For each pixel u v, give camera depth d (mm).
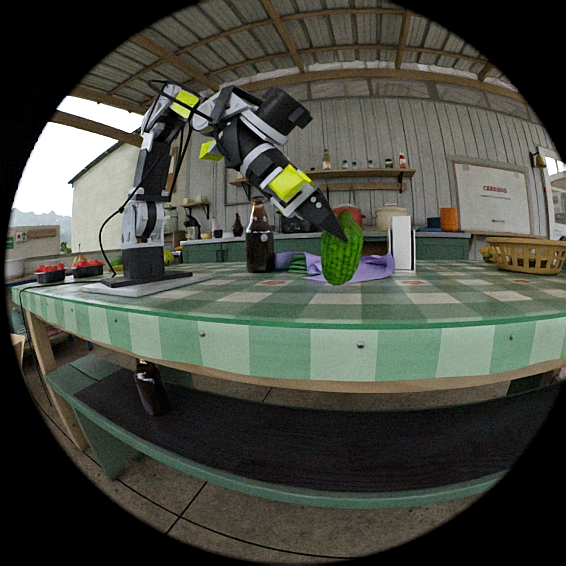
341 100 2385
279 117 262
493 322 187
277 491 302
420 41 1607
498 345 184
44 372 564
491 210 2142
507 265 477
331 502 281
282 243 2128
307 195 255
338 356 224
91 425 541
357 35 1708
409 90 3953
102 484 490
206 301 317
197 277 493
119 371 661
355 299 303
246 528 474
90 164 3433
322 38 1806
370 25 1489
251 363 243
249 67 2351
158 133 388
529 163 1883
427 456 333
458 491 230
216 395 599
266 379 326
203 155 309
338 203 2566
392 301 282
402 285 382
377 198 2463
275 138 277
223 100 264
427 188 2316
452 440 354
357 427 461
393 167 2374
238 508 560
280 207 262
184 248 2365
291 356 235
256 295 350
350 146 2450
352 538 422
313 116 2489
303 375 233
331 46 1945
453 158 2179
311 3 1223
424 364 206
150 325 277
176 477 660
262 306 286
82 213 3647
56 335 1389
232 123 277
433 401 1100
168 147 385
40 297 388
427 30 1365
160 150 408
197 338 261
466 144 2104
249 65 2303
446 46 1524
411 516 458
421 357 206
